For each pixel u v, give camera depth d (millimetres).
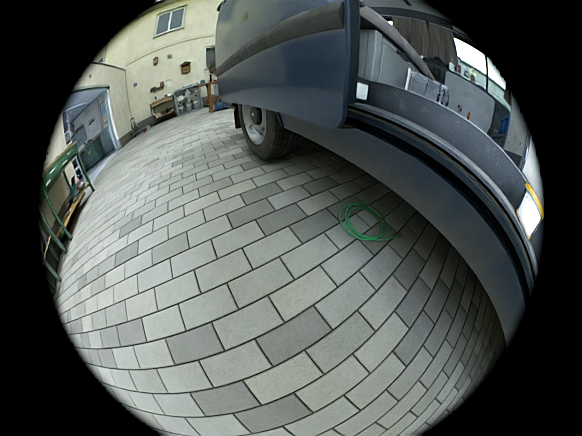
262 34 210
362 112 297
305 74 219
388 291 436
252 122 933
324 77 193
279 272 493
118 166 1271
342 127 289
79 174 1554
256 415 164
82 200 771
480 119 424
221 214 660
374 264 512
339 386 239
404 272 481
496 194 97
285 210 687
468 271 427
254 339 345
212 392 200
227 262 506
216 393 200
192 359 264
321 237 593
